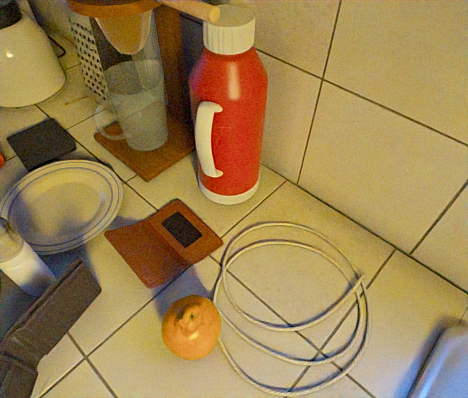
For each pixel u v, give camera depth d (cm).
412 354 41.4
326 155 50.1
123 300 45.7
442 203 41.3
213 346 39.1
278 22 43.0
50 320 38.7
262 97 42.7
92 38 60.0
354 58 38.7
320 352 41.7
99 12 41.4
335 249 50.7
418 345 42.0
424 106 36.3
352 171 48.4
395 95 37.8
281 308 45.0
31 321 36.3
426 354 41.3
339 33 38.3
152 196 57.1
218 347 41.9
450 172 38.4
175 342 37.2
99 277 47.8
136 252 47.3
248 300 45.7
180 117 66.4
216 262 49.4
